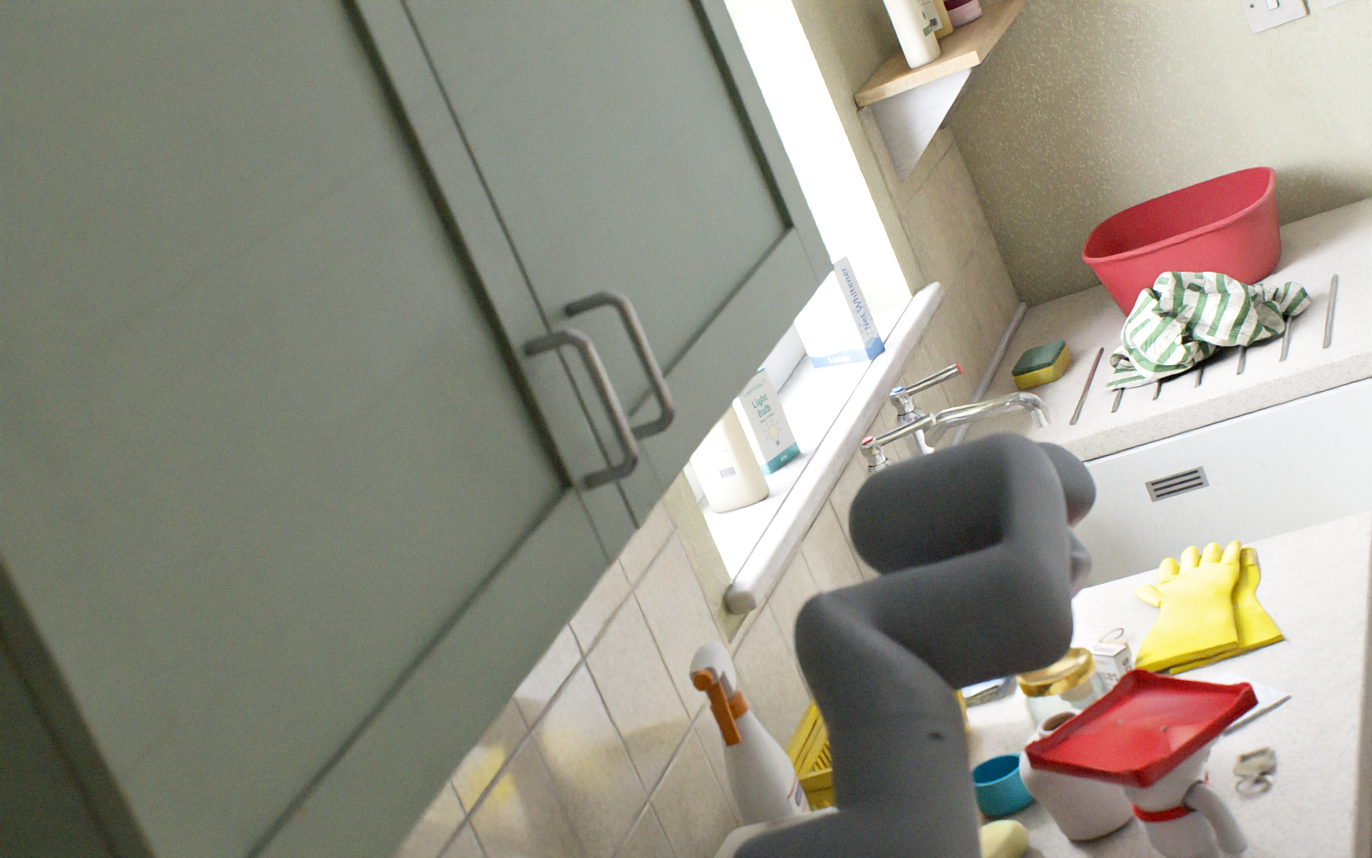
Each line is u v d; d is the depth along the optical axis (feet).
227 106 4.502
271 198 4.546
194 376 4.148
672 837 7.606
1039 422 10.215
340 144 4.844
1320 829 6.753
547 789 6.979
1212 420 10.689
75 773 3.622
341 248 4.726
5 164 3.849
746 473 9.418
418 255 5.002
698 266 6.380
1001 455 5.456
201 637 3.947
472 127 5.344
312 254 4.620
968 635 5.174
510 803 6.767
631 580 7.885
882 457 9.828
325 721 4.197
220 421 4.178
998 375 12.312
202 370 4.175
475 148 5.327
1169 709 6.783
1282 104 12.671
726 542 9.133
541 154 5.696
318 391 4.495
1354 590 8.145
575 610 5.108
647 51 6.505
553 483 5.250
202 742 3.868
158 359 4.068
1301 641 7.940
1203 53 12.689
